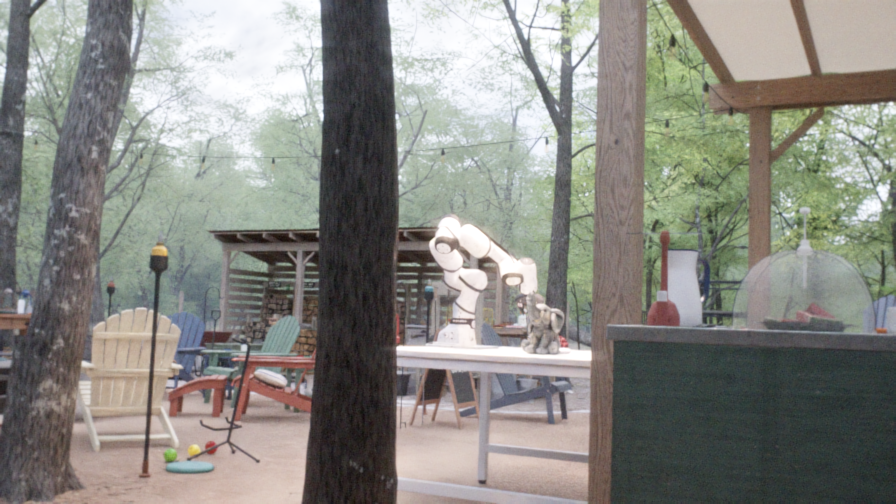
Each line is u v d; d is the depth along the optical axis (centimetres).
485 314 1439.1
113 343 601.8
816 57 621.0
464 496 366.1
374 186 284.9
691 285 261.2
